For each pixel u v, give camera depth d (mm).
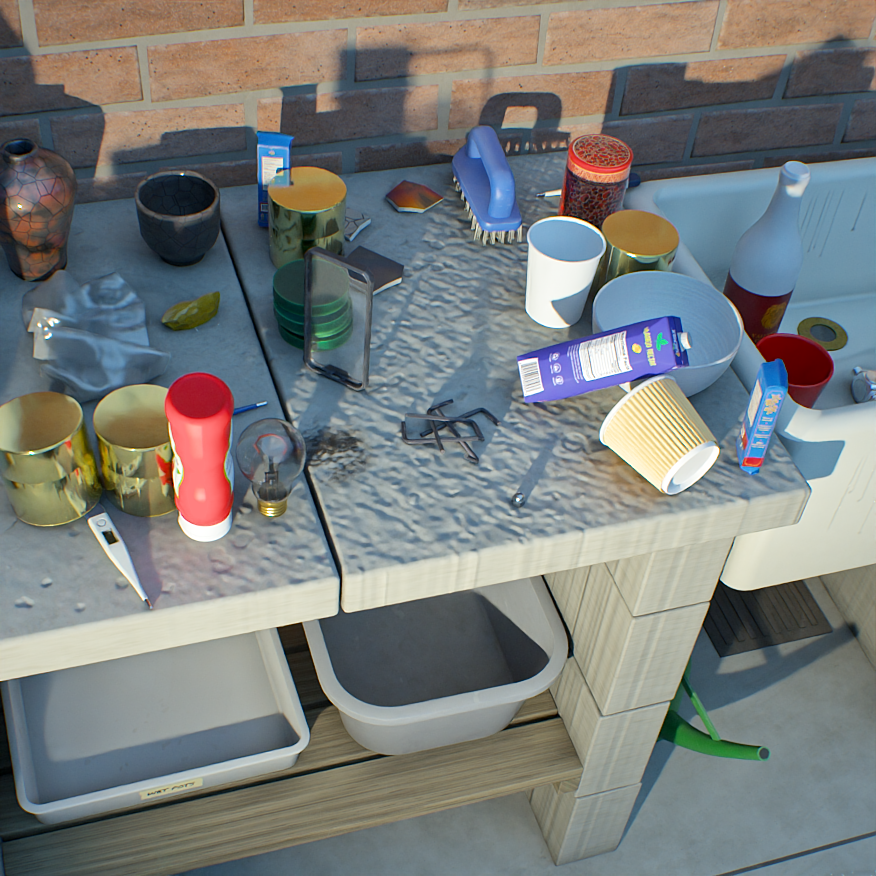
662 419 1184
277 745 1694
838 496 1387
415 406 1275
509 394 1298
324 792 1659
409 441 1237
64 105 1360
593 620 1590
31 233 1287
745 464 1247
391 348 1328
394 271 1394
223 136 1449
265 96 1429
